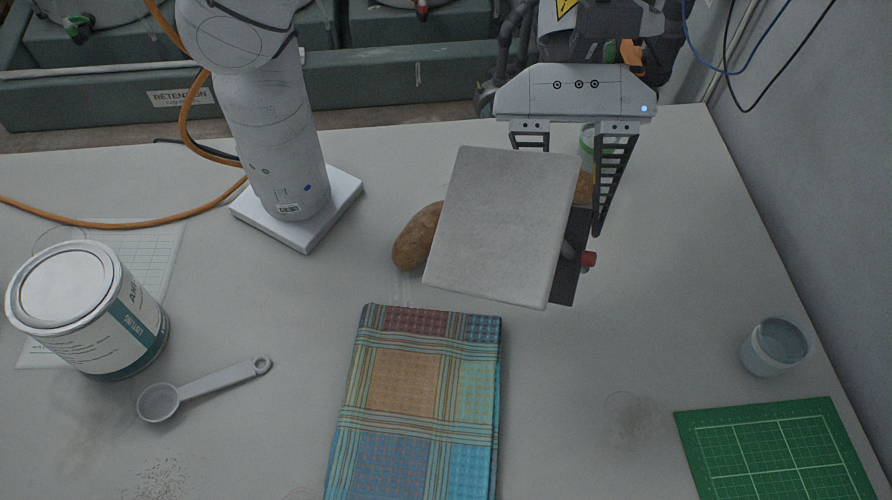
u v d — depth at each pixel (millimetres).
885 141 596
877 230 616
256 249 758
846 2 632
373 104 2075
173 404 645
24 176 825
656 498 595
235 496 597
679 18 841
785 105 746
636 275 735
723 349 681
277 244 762
